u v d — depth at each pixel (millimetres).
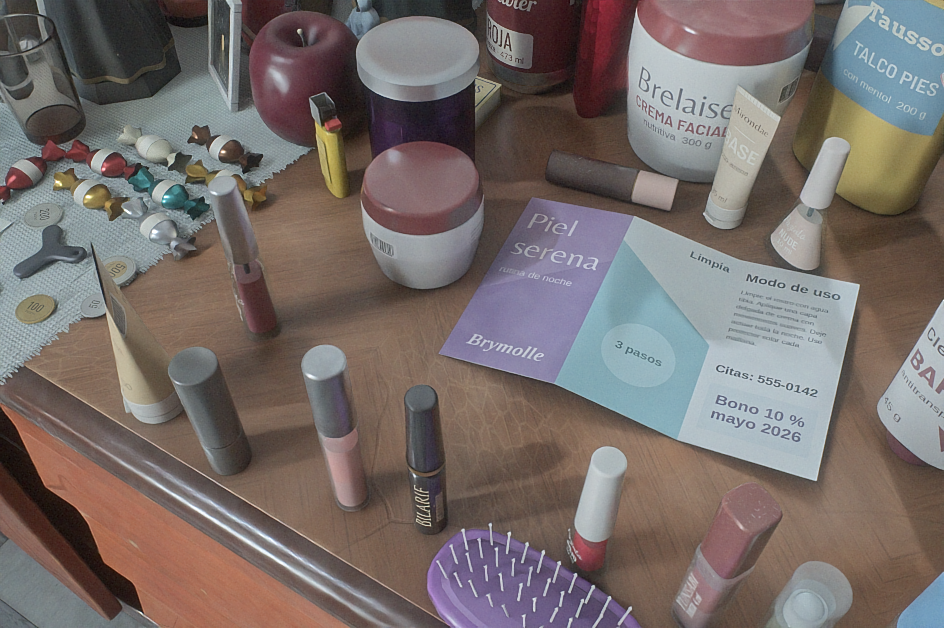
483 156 546
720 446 404
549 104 581
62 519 906
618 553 372
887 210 504
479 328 451
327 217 509
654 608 357
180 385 342
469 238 449
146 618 858
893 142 474
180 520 523
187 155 533
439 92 457
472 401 424
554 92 590
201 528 396
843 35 475
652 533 378
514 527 380
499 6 543
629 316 450
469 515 384
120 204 511
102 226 503
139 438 411
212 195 379
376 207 432
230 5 525
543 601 342
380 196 434
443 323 456
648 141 519
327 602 369
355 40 526
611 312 450
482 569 352
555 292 461
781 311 456
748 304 462
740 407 418
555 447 407
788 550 373
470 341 446
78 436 419
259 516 384
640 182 502
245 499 389
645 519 383
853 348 445
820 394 418
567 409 421
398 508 386
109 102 579
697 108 477
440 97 459
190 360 349
